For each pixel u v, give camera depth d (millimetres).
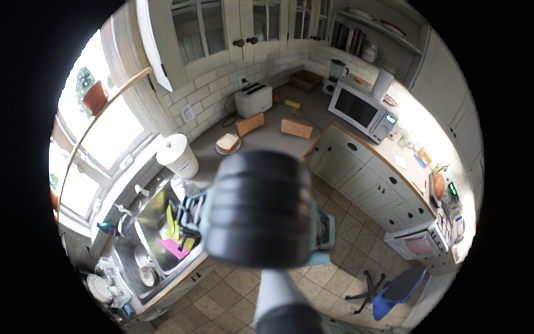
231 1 172
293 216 90
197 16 165
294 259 75
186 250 631
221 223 85
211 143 819
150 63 284
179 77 280
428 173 700
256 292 1031
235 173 102
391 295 378
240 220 81
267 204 86
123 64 198
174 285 391
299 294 84
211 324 725
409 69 451
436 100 293
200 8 144
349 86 714
